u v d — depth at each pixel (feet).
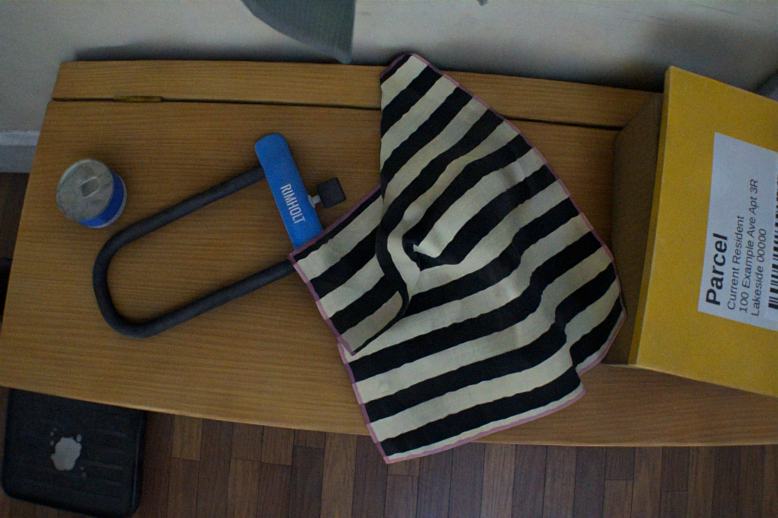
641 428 1.665
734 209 1.404
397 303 1.719
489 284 1.660
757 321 1.339
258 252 1.800
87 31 1.886
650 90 2.041
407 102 1.893
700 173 1.423
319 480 3.088
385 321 1.695
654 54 1.795
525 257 1.727
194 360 1.728
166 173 1.863
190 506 3.055
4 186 3.495
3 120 2.750
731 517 2.986
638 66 1.886
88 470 2.988
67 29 1.869
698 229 1.390
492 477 3.081
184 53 2.044
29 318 1.759
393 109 1.871
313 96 1.916
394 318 1.686
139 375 1.718
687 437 1.655
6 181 3.502
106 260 1.758
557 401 1.572
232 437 3.143
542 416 1.603
